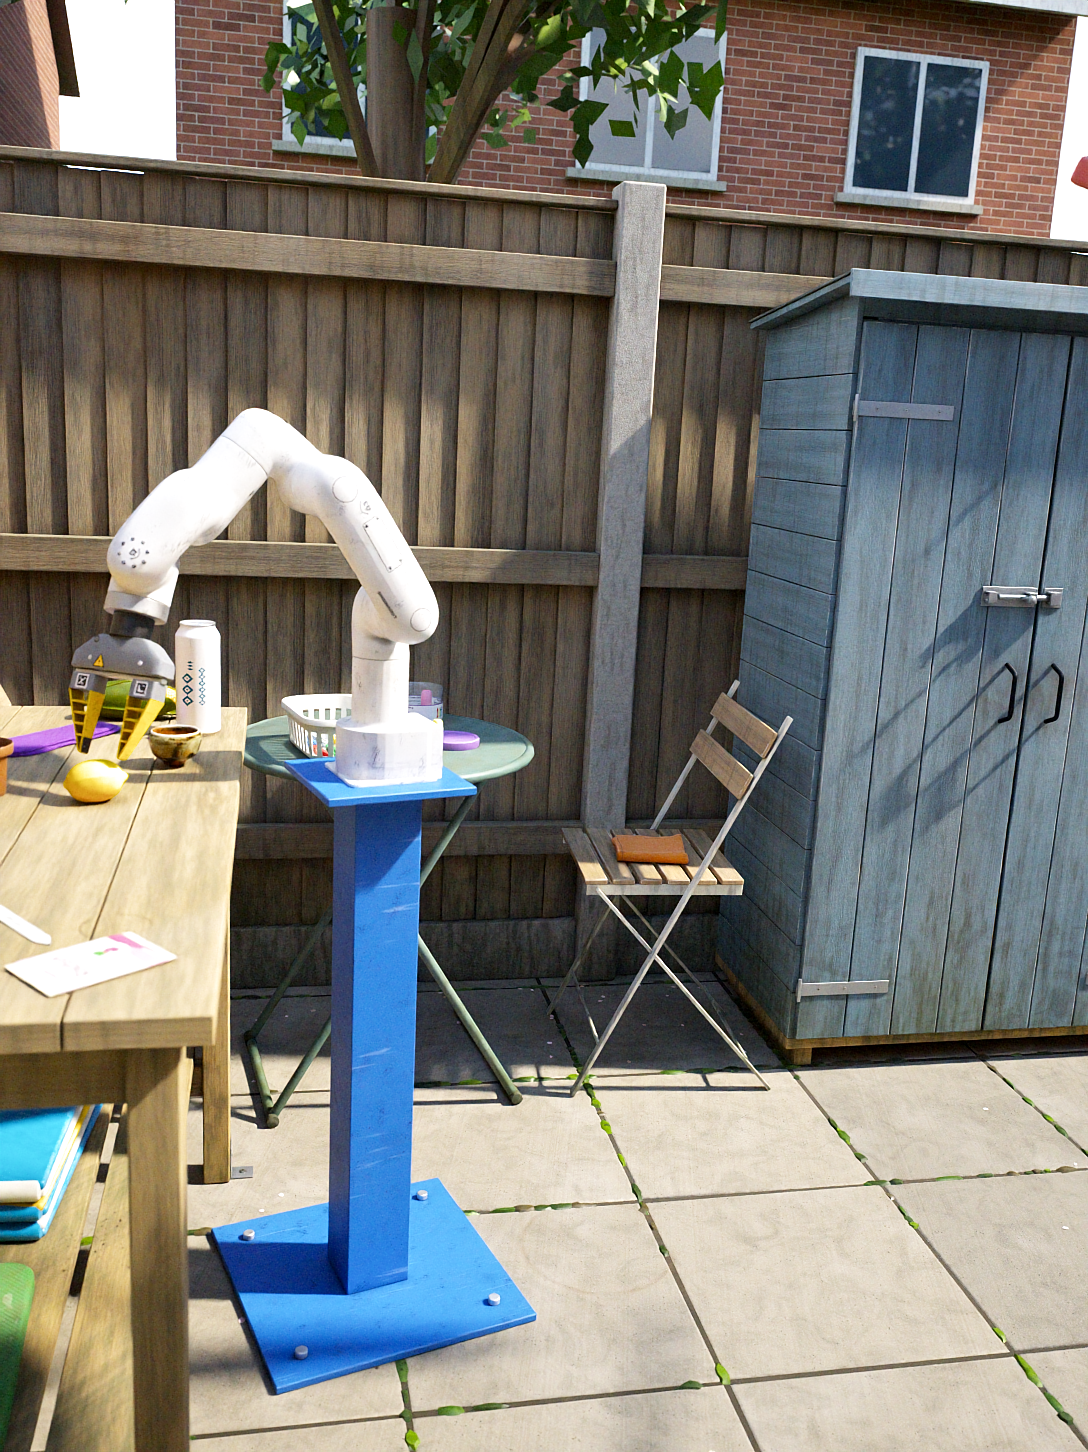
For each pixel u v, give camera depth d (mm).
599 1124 2562
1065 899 2843
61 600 2834
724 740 3215
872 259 3010
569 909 3235
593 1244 2180
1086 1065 2918
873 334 2476
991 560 2628
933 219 11355
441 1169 2378
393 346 2846
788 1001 2796
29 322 2694
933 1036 2875
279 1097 2496
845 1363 1926
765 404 2942
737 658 3165
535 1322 1980
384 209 2786
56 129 15374
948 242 3038
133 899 1307
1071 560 2663
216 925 1251
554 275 2841
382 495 2911
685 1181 2378
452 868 3143
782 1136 2551
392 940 1902
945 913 2792
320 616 2948
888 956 2788
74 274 2691
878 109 11005
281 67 8730
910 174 11187
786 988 2807
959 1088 2782
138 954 1160
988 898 2804
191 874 1387
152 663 1608
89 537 2775
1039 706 2724
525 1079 2718
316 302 2795
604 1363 1900
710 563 3057
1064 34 11218
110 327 2726
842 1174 2426
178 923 1251
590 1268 2116
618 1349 1930
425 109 7332
